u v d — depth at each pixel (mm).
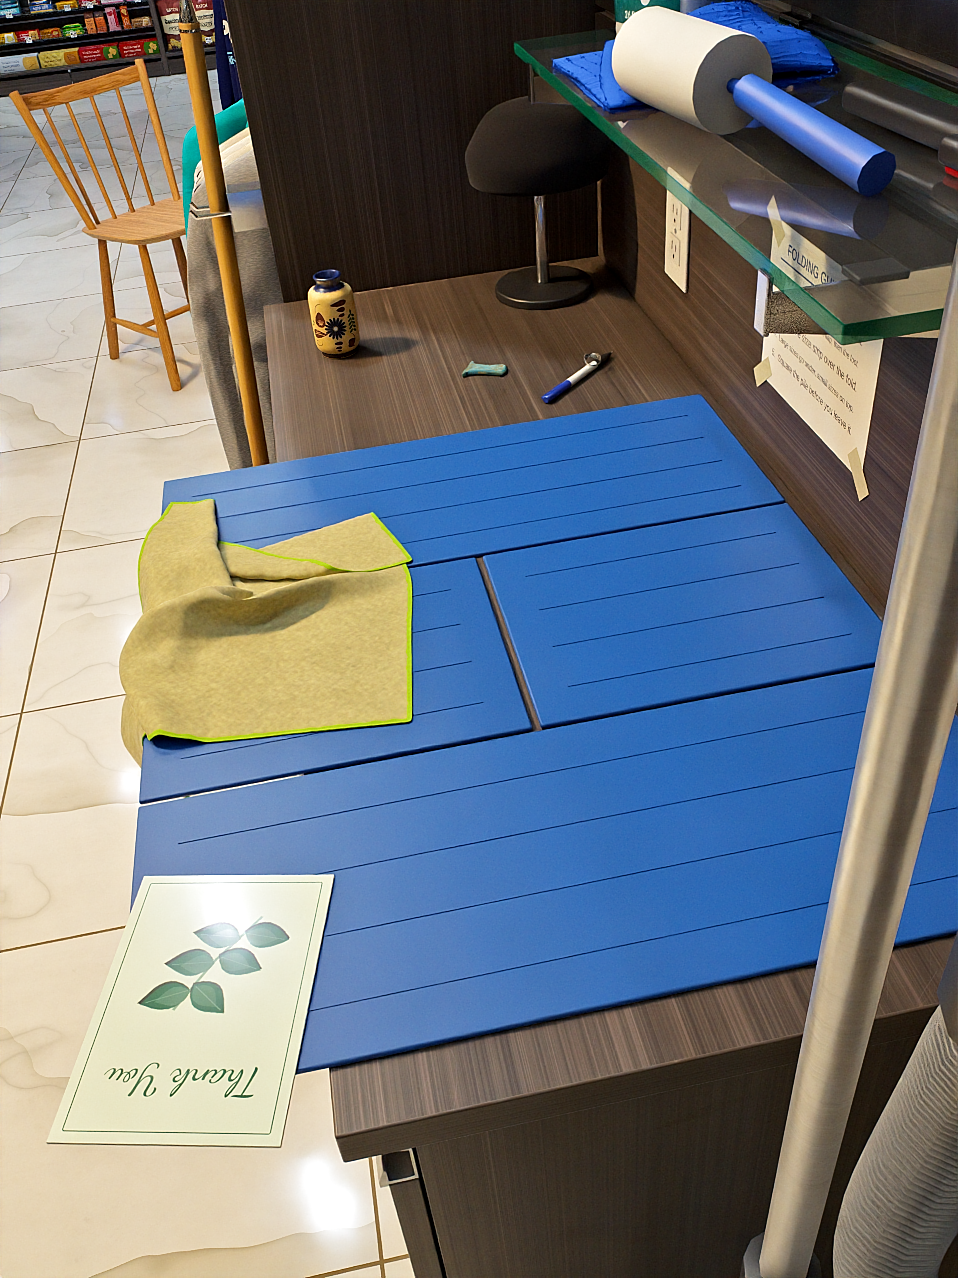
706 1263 775
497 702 824
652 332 1329
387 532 1016
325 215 1450
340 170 1419
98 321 3947
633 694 819
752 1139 670
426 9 1325
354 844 727
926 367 755
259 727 822
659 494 1033
